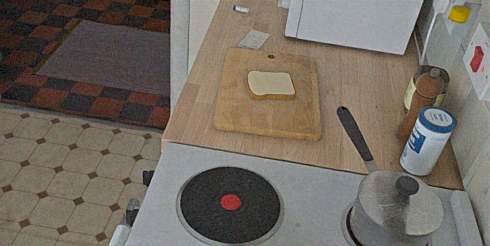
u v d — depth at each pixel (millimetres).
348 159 1000
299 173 951
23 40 2866
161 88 2631
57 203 1970
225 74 1158
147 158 2218
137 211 886
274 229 834
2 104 2401
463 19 972
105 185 2069
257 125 1023
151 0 3420
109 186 2067
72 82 2599
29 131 2276
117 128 2354
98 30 3029
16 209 1927
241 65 1195
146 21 3186
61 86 2563
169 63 2825
